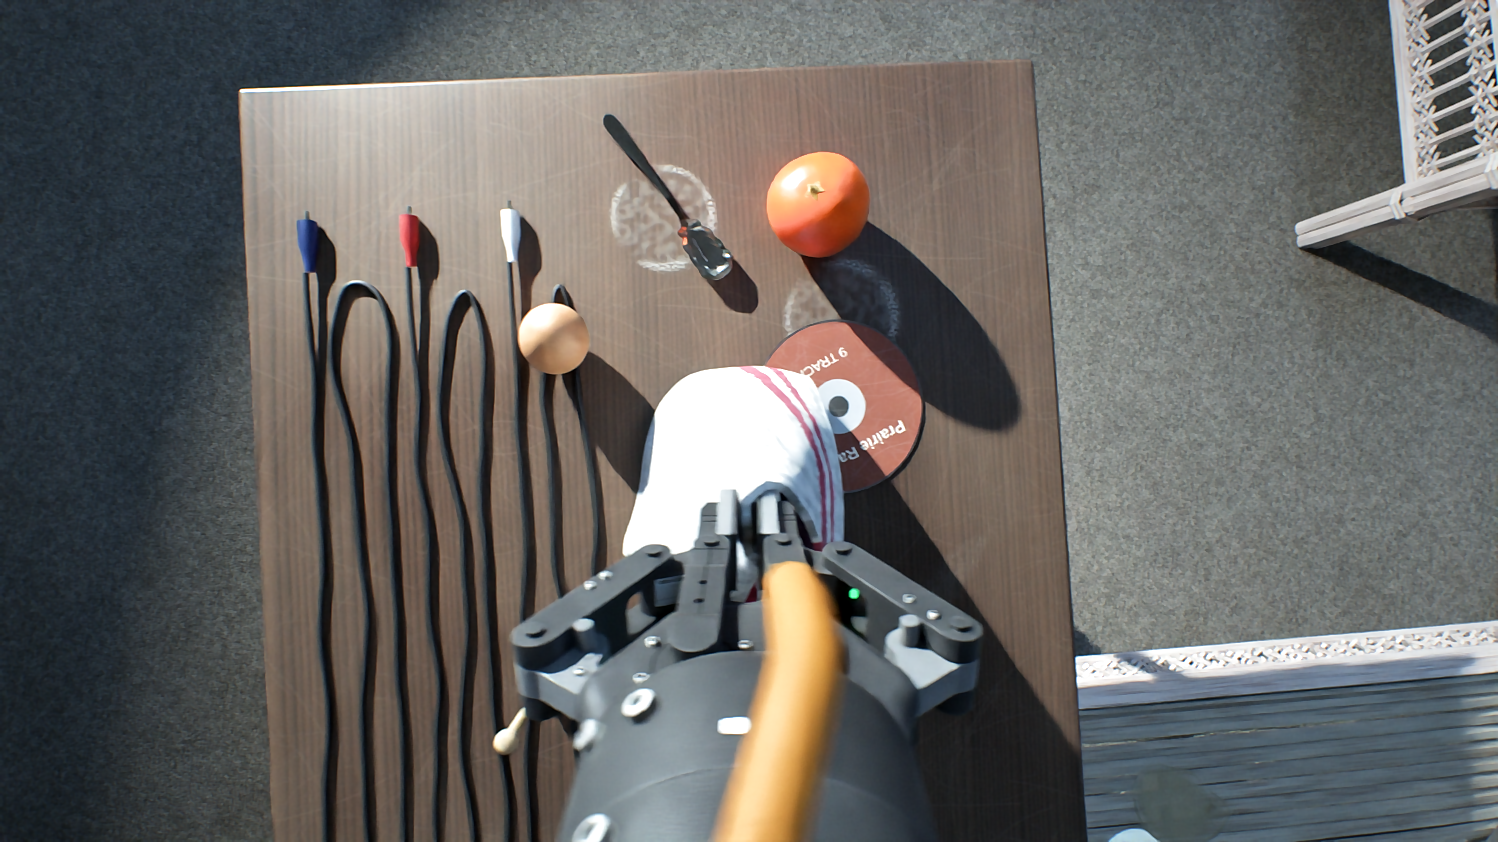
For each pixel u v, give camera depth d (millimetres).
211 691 1147
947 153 513
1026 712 506
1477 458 1266
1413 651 892
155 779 1139
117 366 1152
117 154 1161
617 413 497
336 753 481
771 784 52
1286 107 1264
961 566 506
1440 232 1273
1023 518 509
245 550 1155
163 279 1159
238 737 1147
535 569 491
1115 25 1252
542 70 1199
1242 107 1260
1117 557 1228
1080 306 1236
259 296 486
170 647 1146
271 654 481
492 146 497
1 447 1140
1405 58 1055
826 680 58
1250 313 1251
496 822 486
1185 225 1249
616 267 499
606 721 145
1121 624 1226
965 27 1238
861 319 507
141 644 1144
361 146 492
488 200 496
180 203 1164
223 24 1174
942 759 502
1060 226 1238
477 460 491
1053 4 1247
